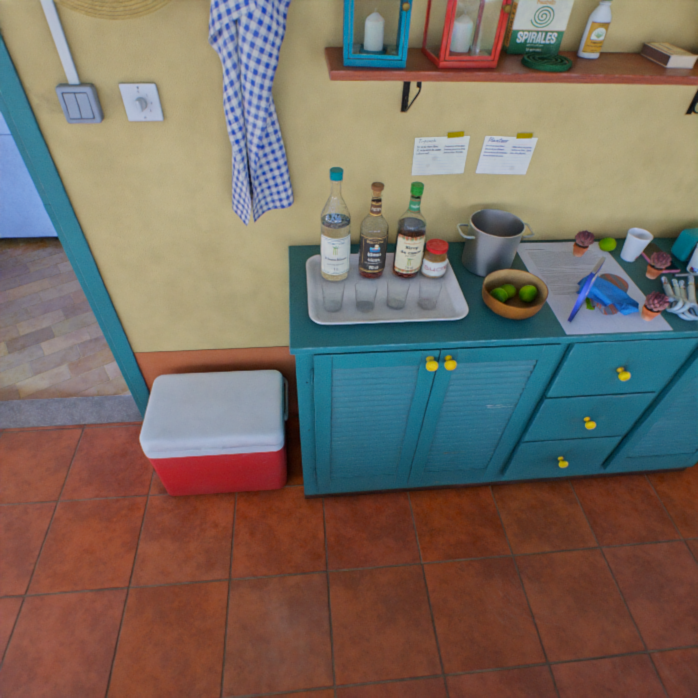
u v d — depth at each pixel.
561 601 1.563
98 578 1.565
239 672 1.395
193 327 1.660
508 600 1.561
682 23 1.113
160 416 1.587
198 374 1.723
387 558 1.645
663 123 1.286
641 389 1.421
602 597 1.576
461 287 1.334
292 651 1.438
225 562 1.616
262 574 1.593
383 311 1.246
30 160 1.201
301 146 1.242
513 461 1.665
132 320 1.611
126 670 1.388
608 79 1.011
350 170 1.302
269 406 1.632
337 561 1.632
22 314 2.453
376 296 1.289
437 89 1.172
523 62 1.031
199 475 1.682
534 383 1.345
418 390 1.318
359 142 1.249
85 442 1.929
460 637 1.480
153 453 1.550
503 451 1.604
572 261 1.444
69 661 1.398
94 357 2.259
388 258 1.401
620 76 1.008
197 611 1.506
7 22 0.992
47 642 1.430
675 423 1.587
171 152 1.221
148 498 1.772
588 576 1.623
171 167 1.249
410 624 1.501
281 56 1.089
